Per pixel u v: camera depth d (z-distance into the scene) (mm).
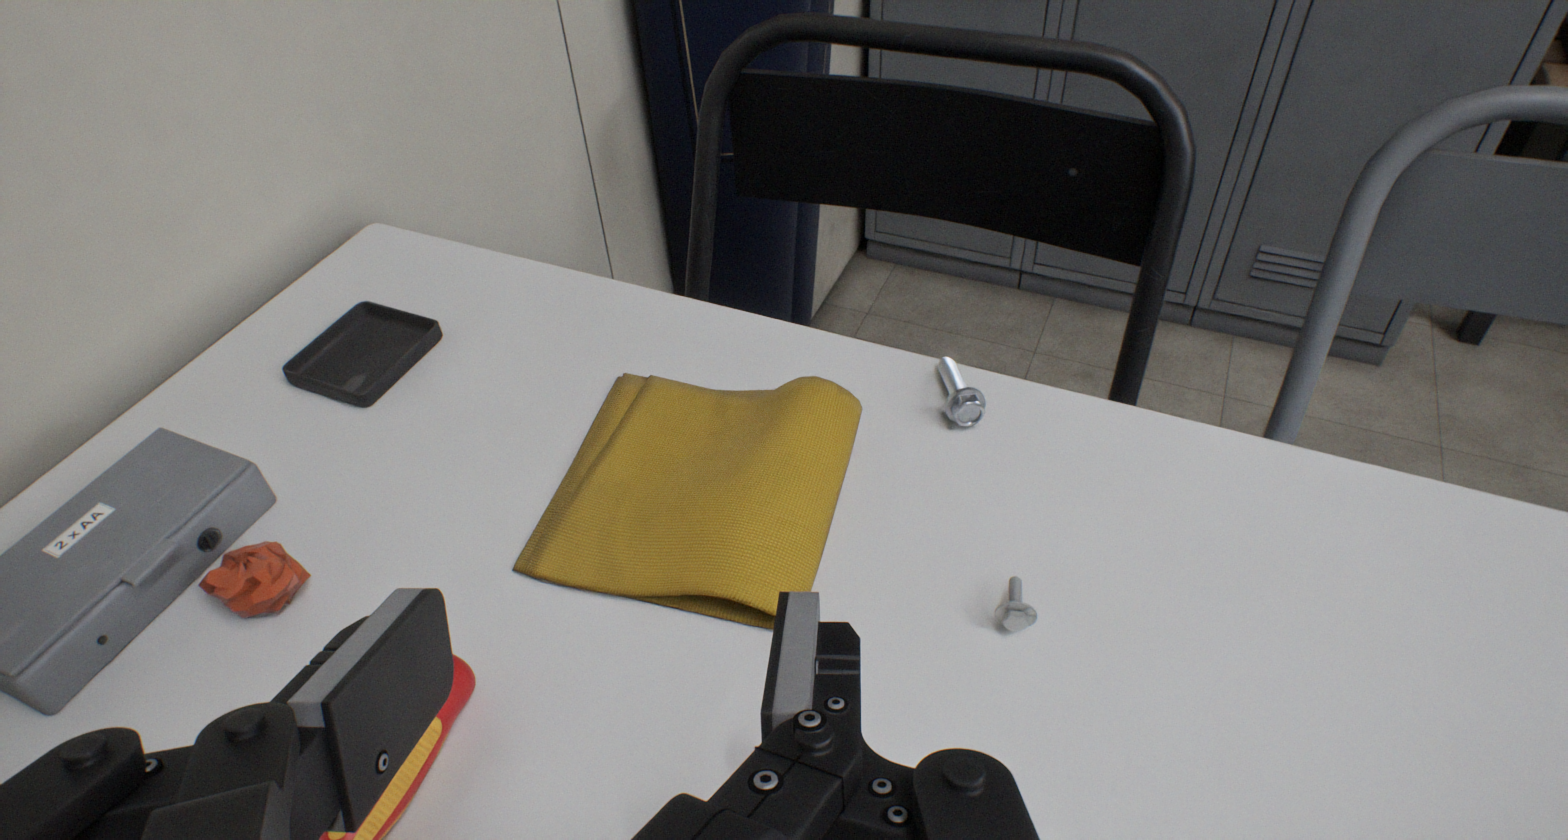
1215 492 456
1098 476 468
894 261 1839
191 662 419
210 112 563
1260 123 1386
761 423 481
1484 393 1504
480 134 783
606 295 598
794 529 432
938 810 108
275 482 496
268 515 479
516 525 465
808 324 1327
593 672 404
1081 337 1654
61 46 481
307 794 132
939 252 1769
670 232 1106
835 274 1775
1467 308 710
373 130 679
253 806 106
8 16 457
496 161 810
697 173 828
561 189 907
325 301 610
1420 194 668
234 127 579
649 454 485
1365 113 1319
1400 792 350
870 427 501
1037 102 731
